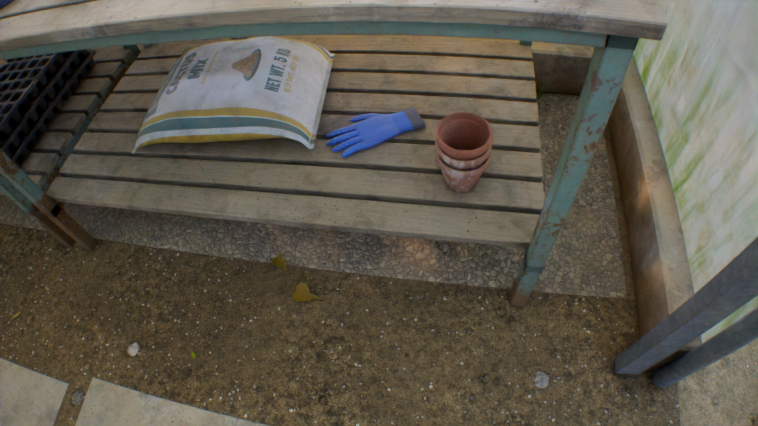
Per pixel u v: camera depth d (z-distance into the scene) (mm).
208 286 1158
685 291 827
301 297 1107
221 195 1018
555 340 975
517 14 410
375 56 1240
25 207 1099
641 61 1185
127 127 1206
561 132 1317
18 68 1254
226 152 1094
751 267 480
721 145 761
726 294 540
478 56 1205
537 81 1389
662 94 1045
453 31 464
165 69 1344
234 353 1046
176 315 1119
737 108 705
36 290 1210
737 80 705
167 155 1130
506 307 1036
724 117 752
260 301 1118
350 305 1086
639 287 982
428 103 1109
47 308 1170
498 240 875
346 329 1053
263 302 1116
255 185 1023
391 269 1128
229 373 1019
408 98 1126
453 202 939
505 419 894
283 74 1057
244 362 1031
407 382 966
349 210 954
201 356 1049
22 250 1305
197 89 1026
